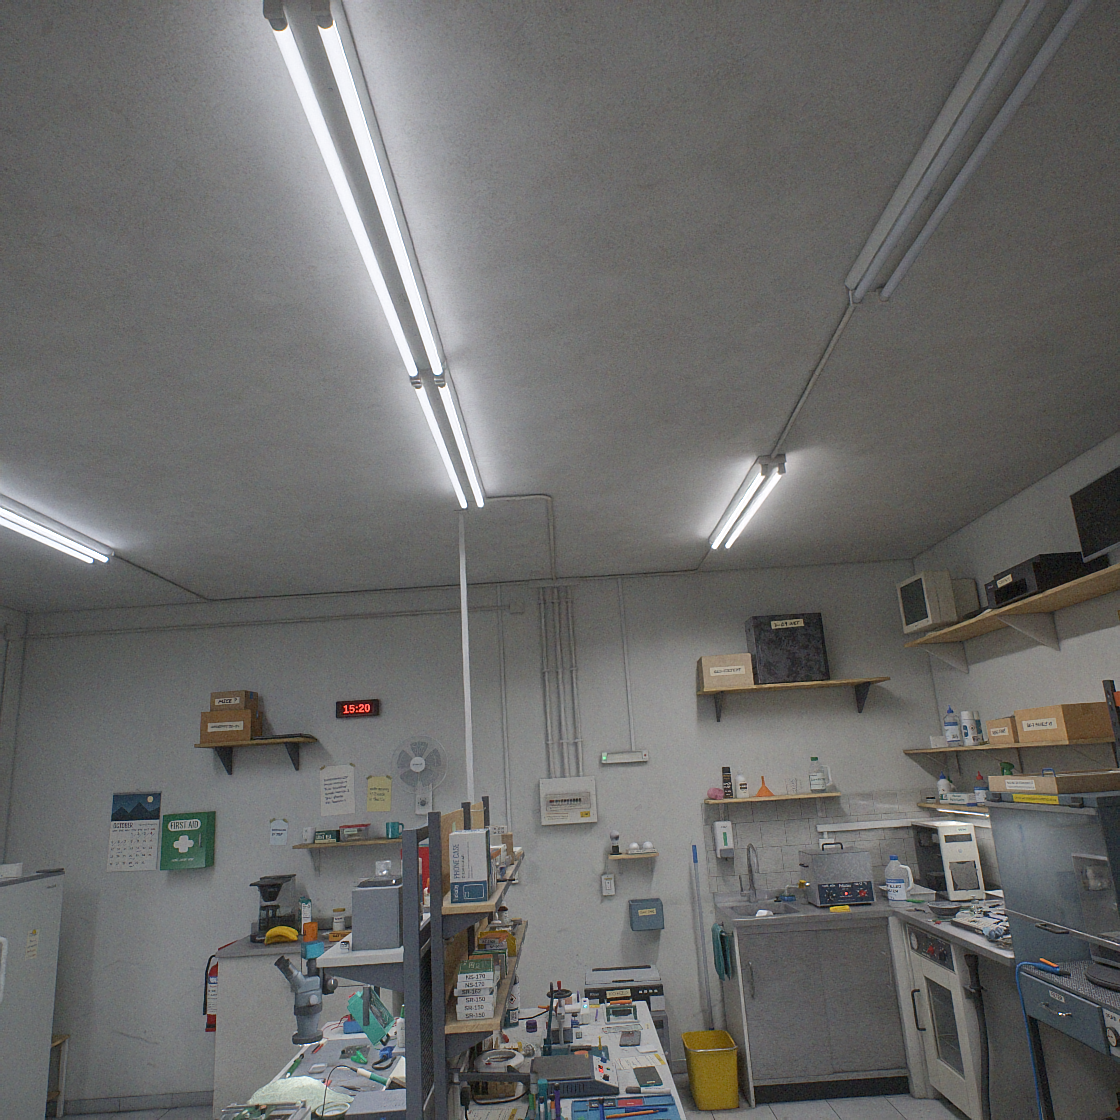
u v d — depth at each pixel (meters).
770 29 1.428
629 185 1.788
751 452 3.388
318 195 1.758
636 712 5.223
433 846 2.172
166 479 3.277
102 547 4.041
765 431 3.180
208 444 2.974
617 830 5.052
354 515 3.860
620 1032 3.021
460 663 5.305
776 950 4.369
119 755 5.180
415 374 2.403
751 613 5.370
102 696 5.269
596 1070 2.534
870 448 3.428
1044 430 3.353
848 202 1.889
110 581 4.747
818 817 5.053
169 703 5.256
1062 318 2.471
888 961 4.307
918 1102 4.131
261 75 1.455
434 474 3.407
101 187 1.696
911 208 1.808
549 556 4.815
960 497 4.183
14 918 4.168
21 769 5.163
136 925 4.940
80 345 2.277
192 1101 4.704
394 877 2.316
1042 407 3.120
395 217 1.794
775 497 3.993
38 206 1.738
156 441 2.921
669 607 5.383
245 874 5.005
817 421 3.116
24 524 3.466
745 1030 4.276
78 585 4.790
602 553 4.824
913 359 2.670
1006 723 3.959
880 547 5.103
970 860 4.514
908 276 2.200
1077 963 3.197
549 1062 2.598
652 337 2.429
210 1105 4.693
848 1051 4.273
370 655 5.321
